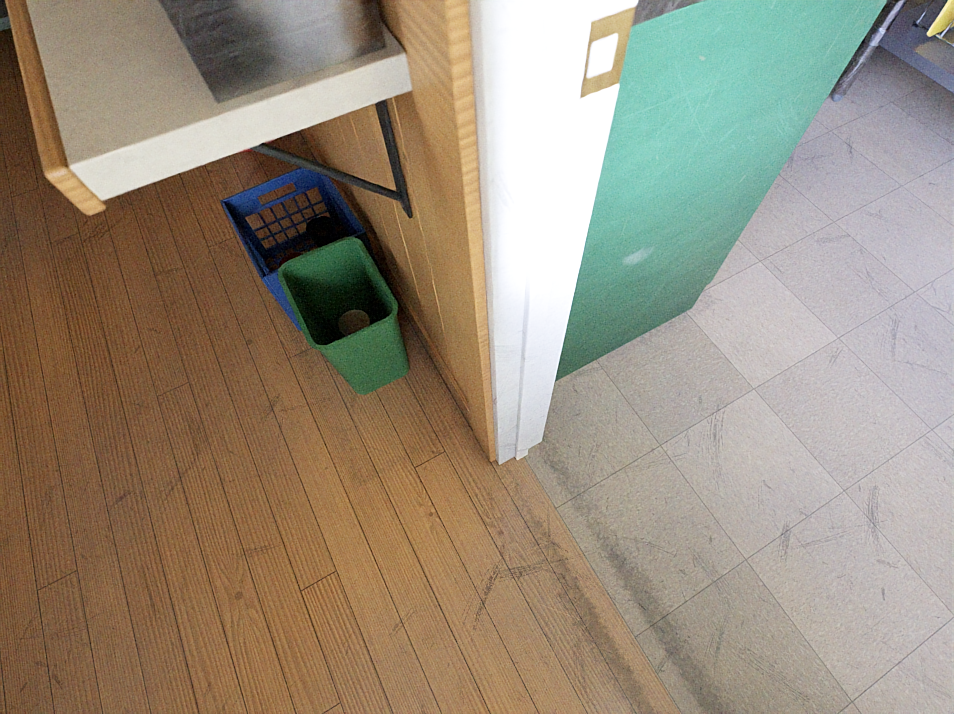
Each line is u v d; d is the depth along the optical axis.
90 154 0.378
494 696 0.990
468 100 0.356
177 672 1.012
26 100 1.823
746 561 1.101
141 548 1.120
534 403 0.912
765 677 1.002
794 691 0.991
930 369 1.311
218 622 1.052
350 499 1.166
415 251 0.868
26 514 1.155
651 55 0.555
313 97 0.423
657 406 1.268
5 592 1.081
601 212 0.761
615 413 1.260
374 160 0.815
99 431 1.246
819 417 1.252
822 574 1.088
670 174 0.775
